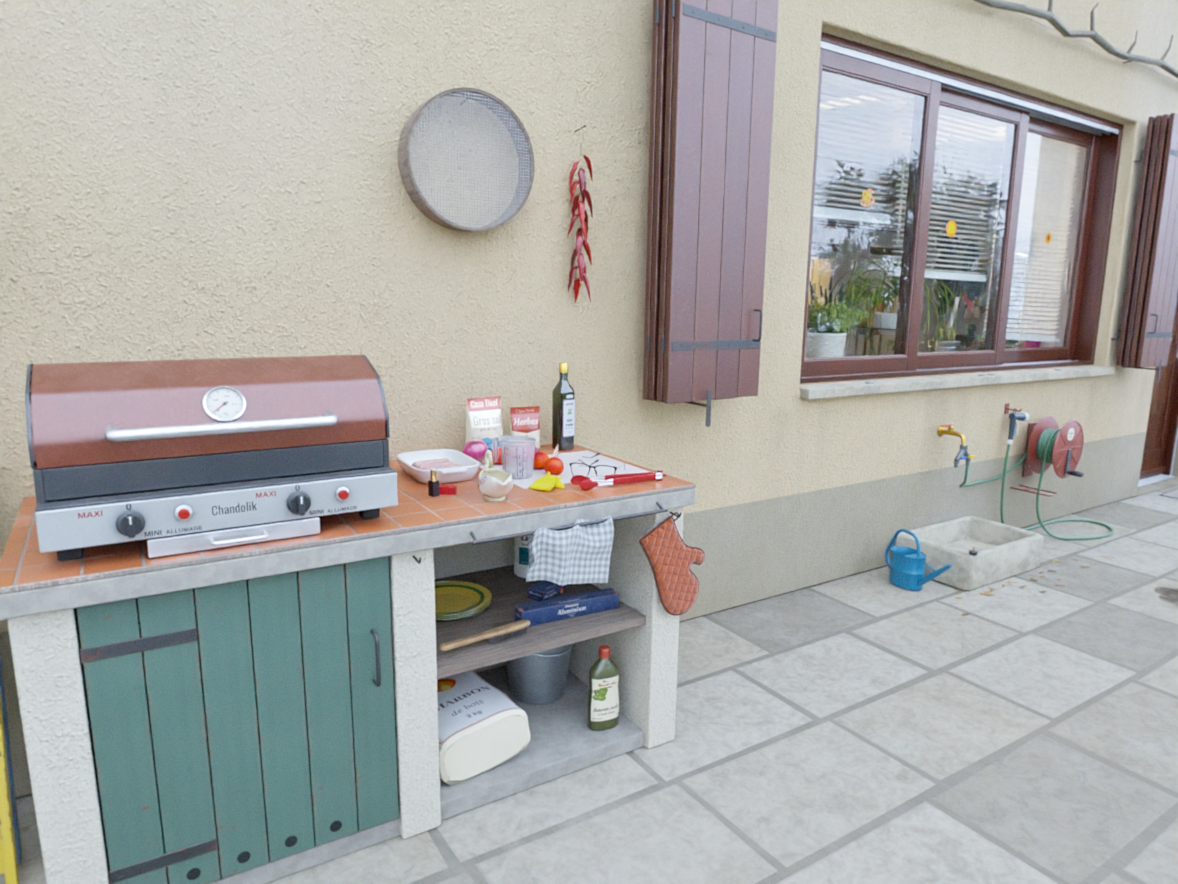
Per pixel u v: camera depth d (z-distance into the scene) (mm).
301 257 2138
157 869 1556
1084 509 4972
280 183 2077
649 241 2655
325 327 2204
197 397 1537
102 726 1459
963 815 1989
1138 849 1866
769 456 3283
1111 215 4702
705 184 2601
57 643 1394
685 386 2695
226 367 1637
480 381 2496
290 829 1699
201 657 1538
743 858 1825
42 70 1758
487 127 2368
